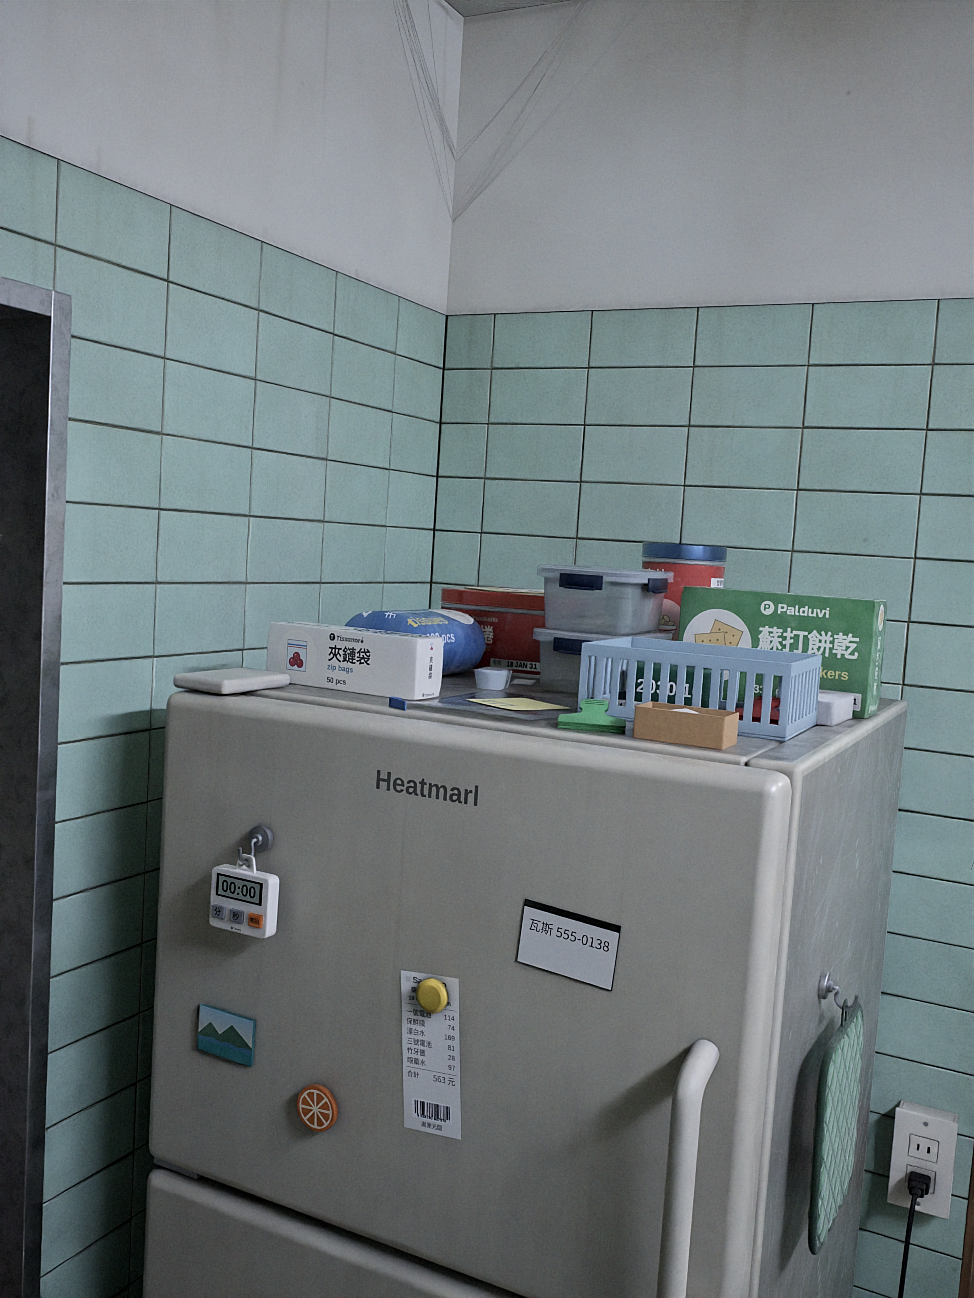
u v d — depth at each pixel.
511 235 1.741
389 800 1.048
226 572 1.401
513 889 0.997
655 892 0.940
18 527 1.168
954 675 1.495
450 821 1.021
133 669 1.281
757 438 1.592
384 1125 1.067
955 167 1.467
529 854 0.989
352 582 1.642
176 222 1.274
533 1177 1.002
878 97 1.504
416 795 1.035
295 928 1.101
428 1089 1.044
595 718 1.071
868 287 1.520
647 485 1.665
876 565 1.531
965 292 1.469
